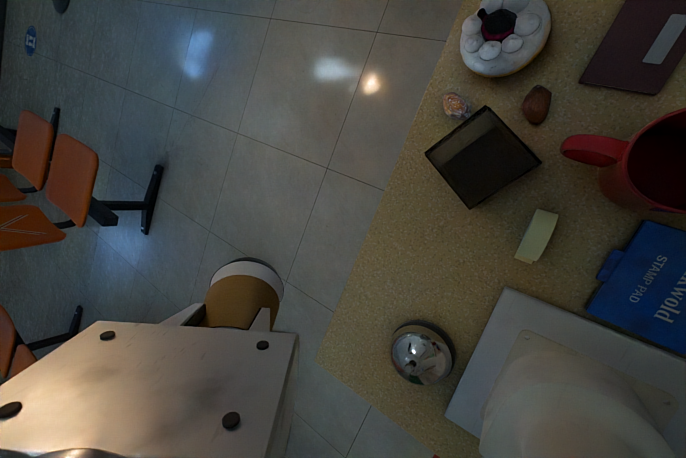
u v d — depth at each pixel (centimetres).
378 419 126.7
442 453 40.6
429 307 41.0
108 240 234.1
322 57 135.7
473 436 38.7
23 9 302.1
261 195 155.3
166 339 15.5
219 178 170.4
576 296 33.2
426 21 113.3
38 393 11.8
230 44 163.9
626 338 30.3
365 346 45.8
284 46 146.0
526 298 34.3
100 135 236.0
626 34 30.2
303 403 145.7
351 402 132.8
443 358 36.9
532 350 33.7
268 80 151.4
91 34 238.1
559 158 33.6
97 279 244.3
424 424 41.7
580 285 33.0
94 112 239.6
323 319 138.8
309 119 139.9
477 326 38.1
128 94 214.8
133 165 213.9
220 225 171.0
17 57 313.9
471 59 34.2
